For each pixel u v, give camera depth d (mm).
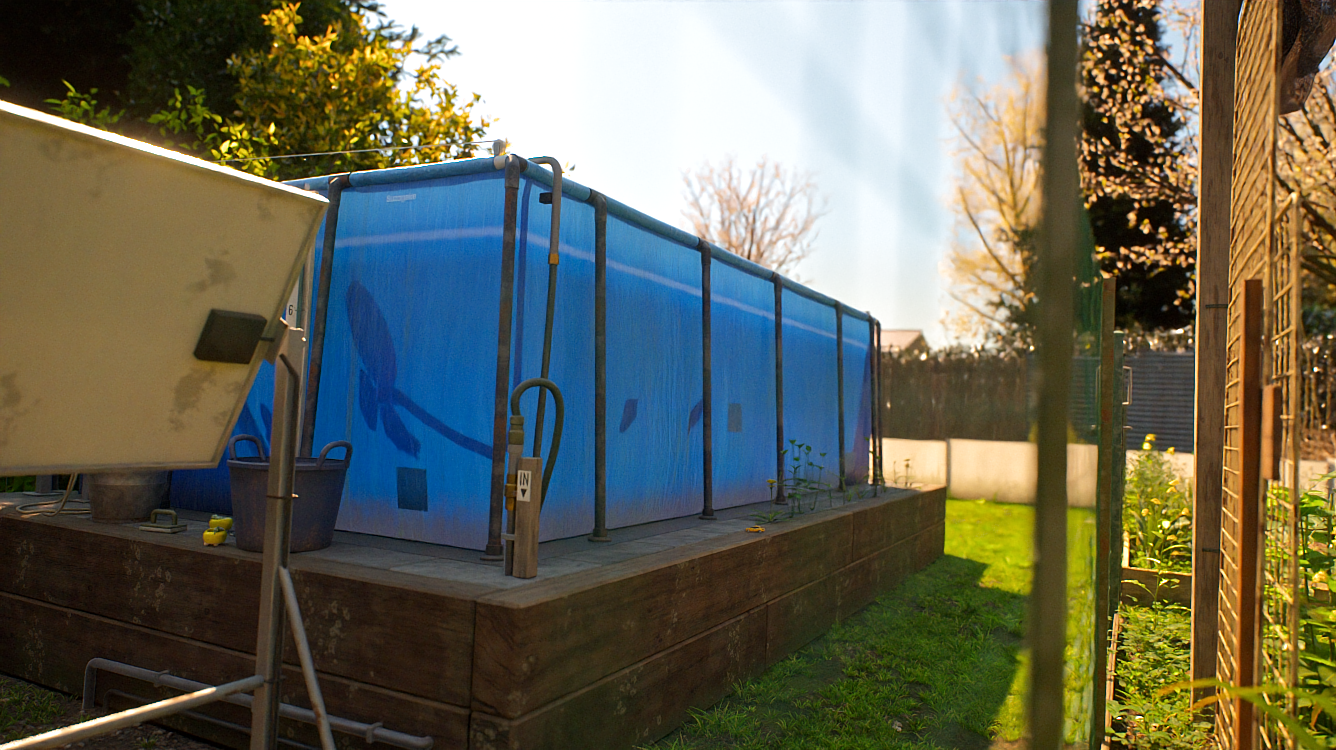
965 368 13406
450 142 7672
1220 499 2512
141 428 1818
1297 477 1657
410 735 2017
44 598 2740
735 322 4041
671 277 3483
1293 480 1661
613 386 132
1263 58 1779
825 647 3569
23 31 9948
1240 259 2032
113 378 1715
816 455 5044
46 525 2760
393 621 2066
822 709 2832
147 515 2856
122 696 2483
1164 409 12021
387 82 7899
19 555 2821
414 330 2689
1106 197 15872
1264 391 1549
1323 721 2225
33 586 2772
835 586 3956
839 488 5280
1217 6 2594
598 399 2897
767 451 4444
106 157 1504
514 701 1898
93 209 68
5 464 1632
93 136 1460
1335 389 11312
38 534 2778
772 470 4492
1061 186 752
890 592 4759
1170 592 4646
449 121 7640
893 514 4899
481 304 108
